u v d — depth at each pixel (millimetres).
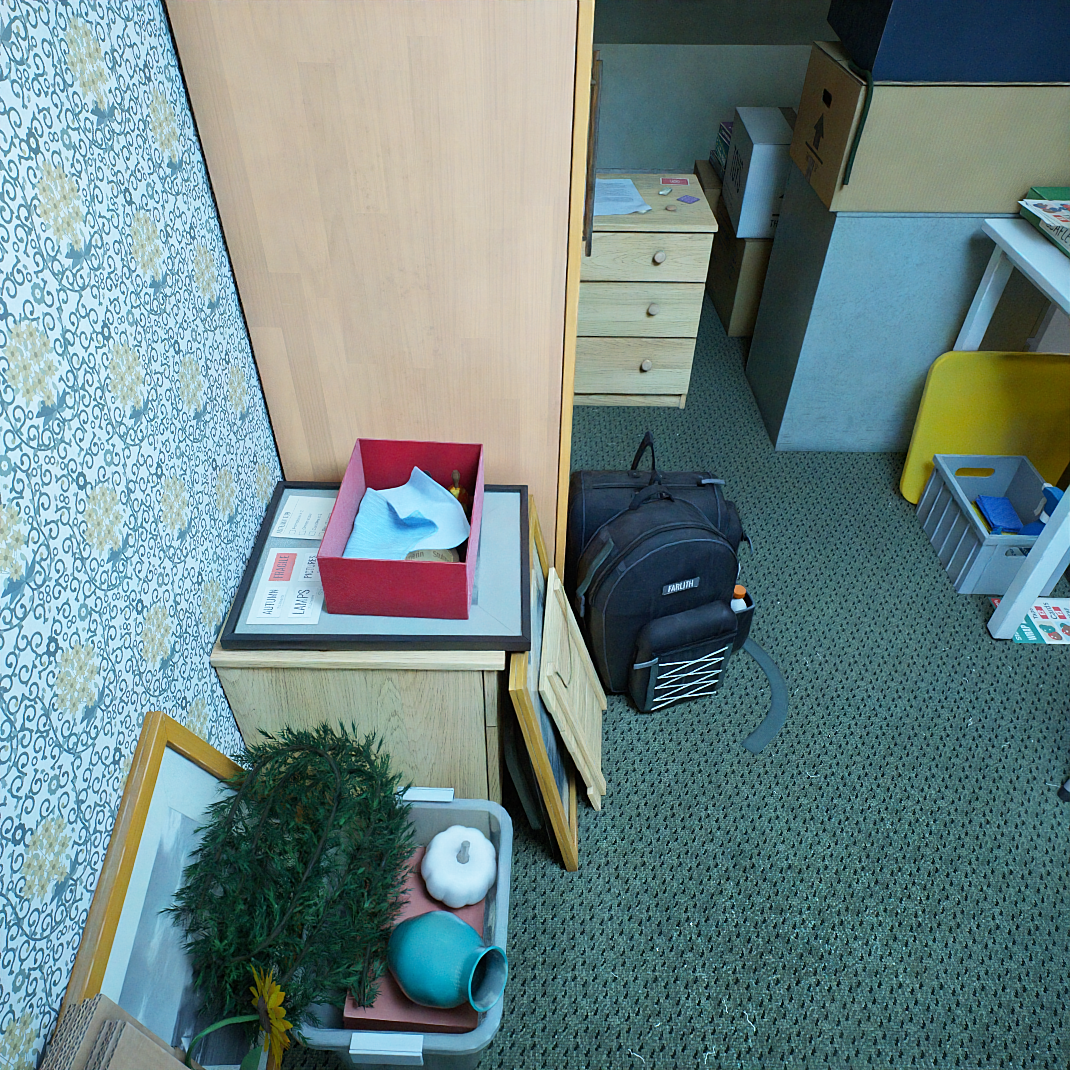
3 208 680
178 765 989
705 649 1586
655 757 1612
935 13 1685
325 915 1034
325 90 1009
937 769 1601
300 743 1072
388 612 1140
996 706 1719
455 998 1030
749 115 2800
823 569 2032
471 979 1006
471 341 1236
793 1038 1243
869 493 2270
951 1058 1228
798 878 1430
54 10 751
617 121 4005
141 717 927
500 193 1089
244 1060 920
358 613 1143
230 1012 1036
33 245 719
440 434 1352
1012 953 1343
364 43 975
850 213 1953
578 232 1125
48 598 746
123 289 874
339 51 981
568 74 994
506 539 1283
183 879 988
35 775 732
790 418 2344
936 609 1932
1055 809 1541
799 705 1713
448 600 1120
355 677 1140
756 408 2602
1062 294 1589
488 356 1253
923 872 1443
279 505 1328
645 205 2265
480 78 998
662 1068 1210
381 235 1128
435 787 1332
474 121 1030
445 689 1157
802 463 2376
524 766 1593
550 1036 1240
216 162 1067
